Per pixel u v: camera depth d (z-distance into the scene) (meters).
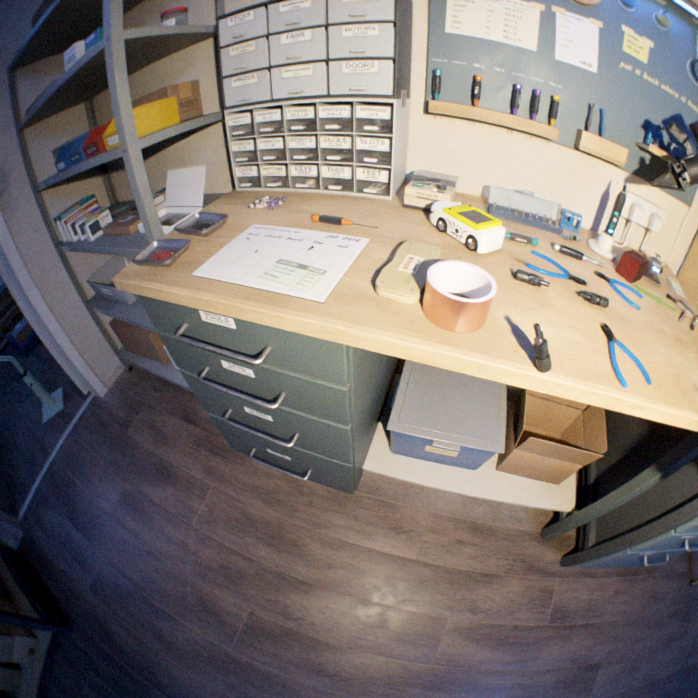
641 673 0.341
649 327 0.403
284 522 1.017
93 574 0.730
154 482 1.074
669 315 0.432
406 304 0.421
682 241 0.531
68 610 0.562
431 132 0.657
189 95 0.619
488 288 0.385
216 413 0.867
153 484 1.067
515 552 0.904
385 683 0.600
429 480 0.960
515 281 0.467
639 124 0.391
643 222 0.544
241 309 0.428
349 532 0.999
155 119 0.521
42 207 0.727
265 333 0.501
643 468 0.634
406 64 0.494
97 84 0.521
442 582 0.859
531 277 0.449
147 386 1.412
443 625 0.745
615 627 0.574
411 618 0.773
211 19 0.477
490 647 0.660
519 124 0.517
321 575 0.887
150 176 0.983
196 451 1.192
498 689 0.527
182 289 0.455
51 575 0.644
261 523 1.008
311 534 0.991
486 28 0.390
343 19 0.378
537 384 0.348
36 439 1.105
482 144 0.635
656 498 0.523
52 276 0.920
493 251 0.530
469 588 0.833
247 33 0.422
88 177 0.927
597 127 0.460
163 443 1.203
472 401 0.930
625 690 0.313
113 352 1.400
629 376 0.332
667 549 0.480
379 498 1.089
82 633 0.513
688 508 0.366
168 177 0.788
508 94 0.502
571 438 0.933
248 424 0.829
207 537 0.948
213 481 1.108
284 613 0.781
